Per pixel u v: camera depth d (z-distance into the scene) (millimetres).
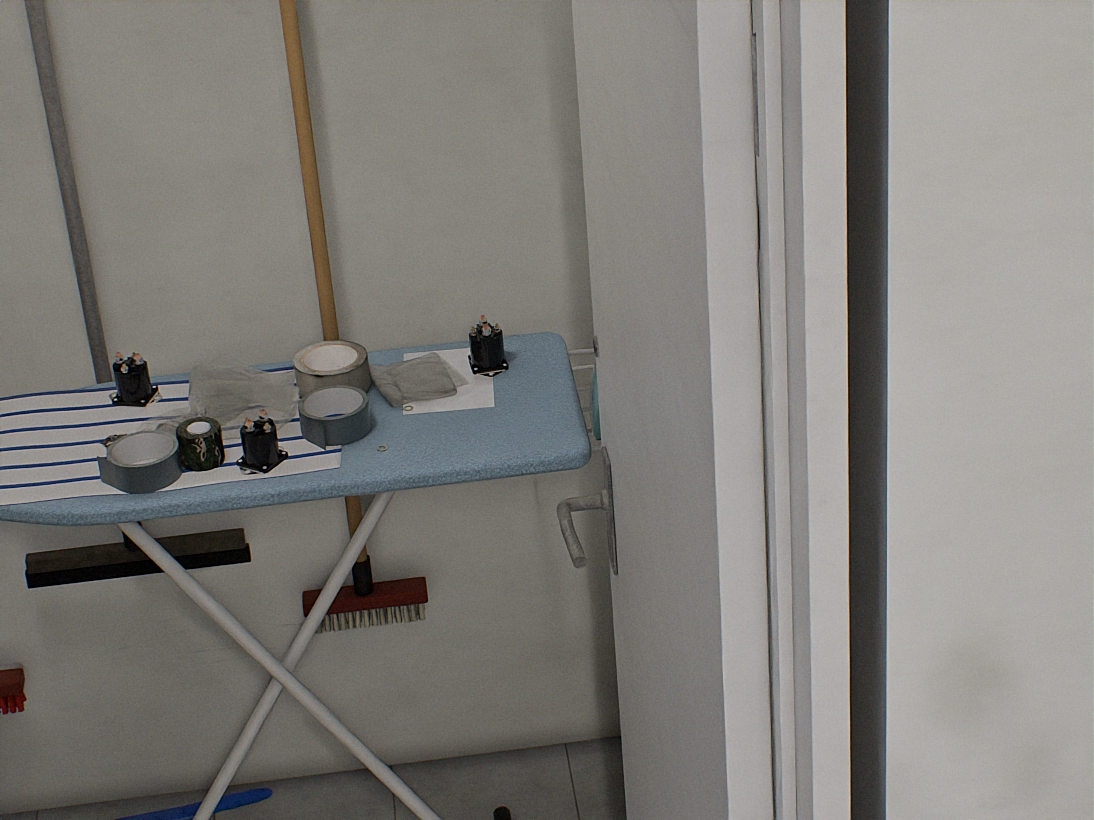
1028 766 1751
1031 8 1452
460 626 3734
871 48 1504
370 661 3746
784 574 1716
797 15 1443
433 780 3808
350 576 3663
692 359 1801
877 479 1645
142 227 3332
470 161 3343
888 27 1448
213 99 3251
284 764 3825
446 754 3855
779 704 1777
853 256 1640
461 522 3639
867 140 1549
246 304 3411
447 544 3655
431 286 3433
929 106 1476
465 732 3838
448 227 3390
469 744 3851
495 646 3761
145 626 3662
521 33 3258
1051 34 1462
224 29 3203
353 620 3624
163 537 3535
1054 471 1624
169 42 3203
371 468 2974
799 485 1639
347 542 3631
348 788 3805
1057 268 1545
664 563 2156
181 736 3773
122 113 3245
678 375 1895
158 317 3404
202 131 3272
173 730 3765
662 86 1783
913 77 1465
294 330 3441
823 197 1499
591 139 2342
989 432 1601
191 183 3308
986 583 1664
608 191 2245
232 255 3370
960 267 1536
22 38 3175
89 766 3780
